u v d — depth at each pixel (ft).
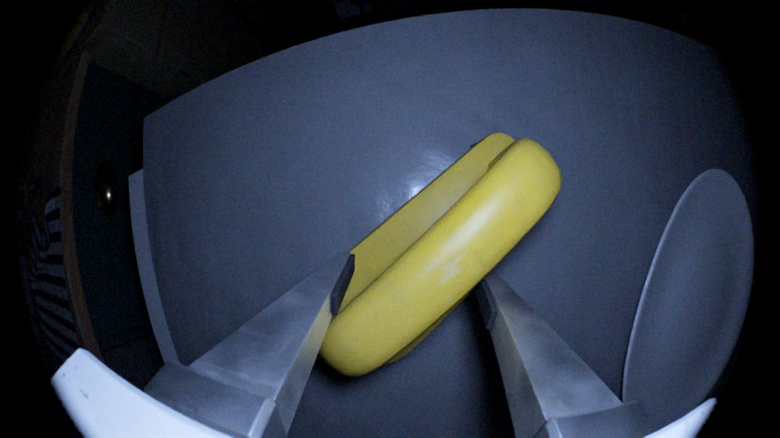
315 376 0.599
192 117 0.626
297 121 0.600
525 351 0.214
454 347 0.573
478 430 0.567
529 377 0.184
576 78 0.546
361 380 0.590
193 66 1.782
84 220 0.913
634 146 0.533
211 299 0.621
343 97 0.591
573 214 0.551
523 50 0.557
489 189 0.301
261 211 0.607
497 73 0.563
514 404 0.195
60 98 0.755
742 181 0.471
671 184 0.521
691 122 0.507
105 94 1.048
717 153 0.492
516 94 0.560
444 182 0.454
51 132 0.757
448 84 0.573
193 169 0.625
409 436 0.581
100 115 1.029
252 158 0.609
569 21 0.543
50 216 0.736
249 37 2.908
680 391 0.469
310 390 0.600
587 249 0.548
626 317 0.535
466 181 0.451
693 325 0.480
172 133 0.633
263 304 0.608
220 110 0.618
